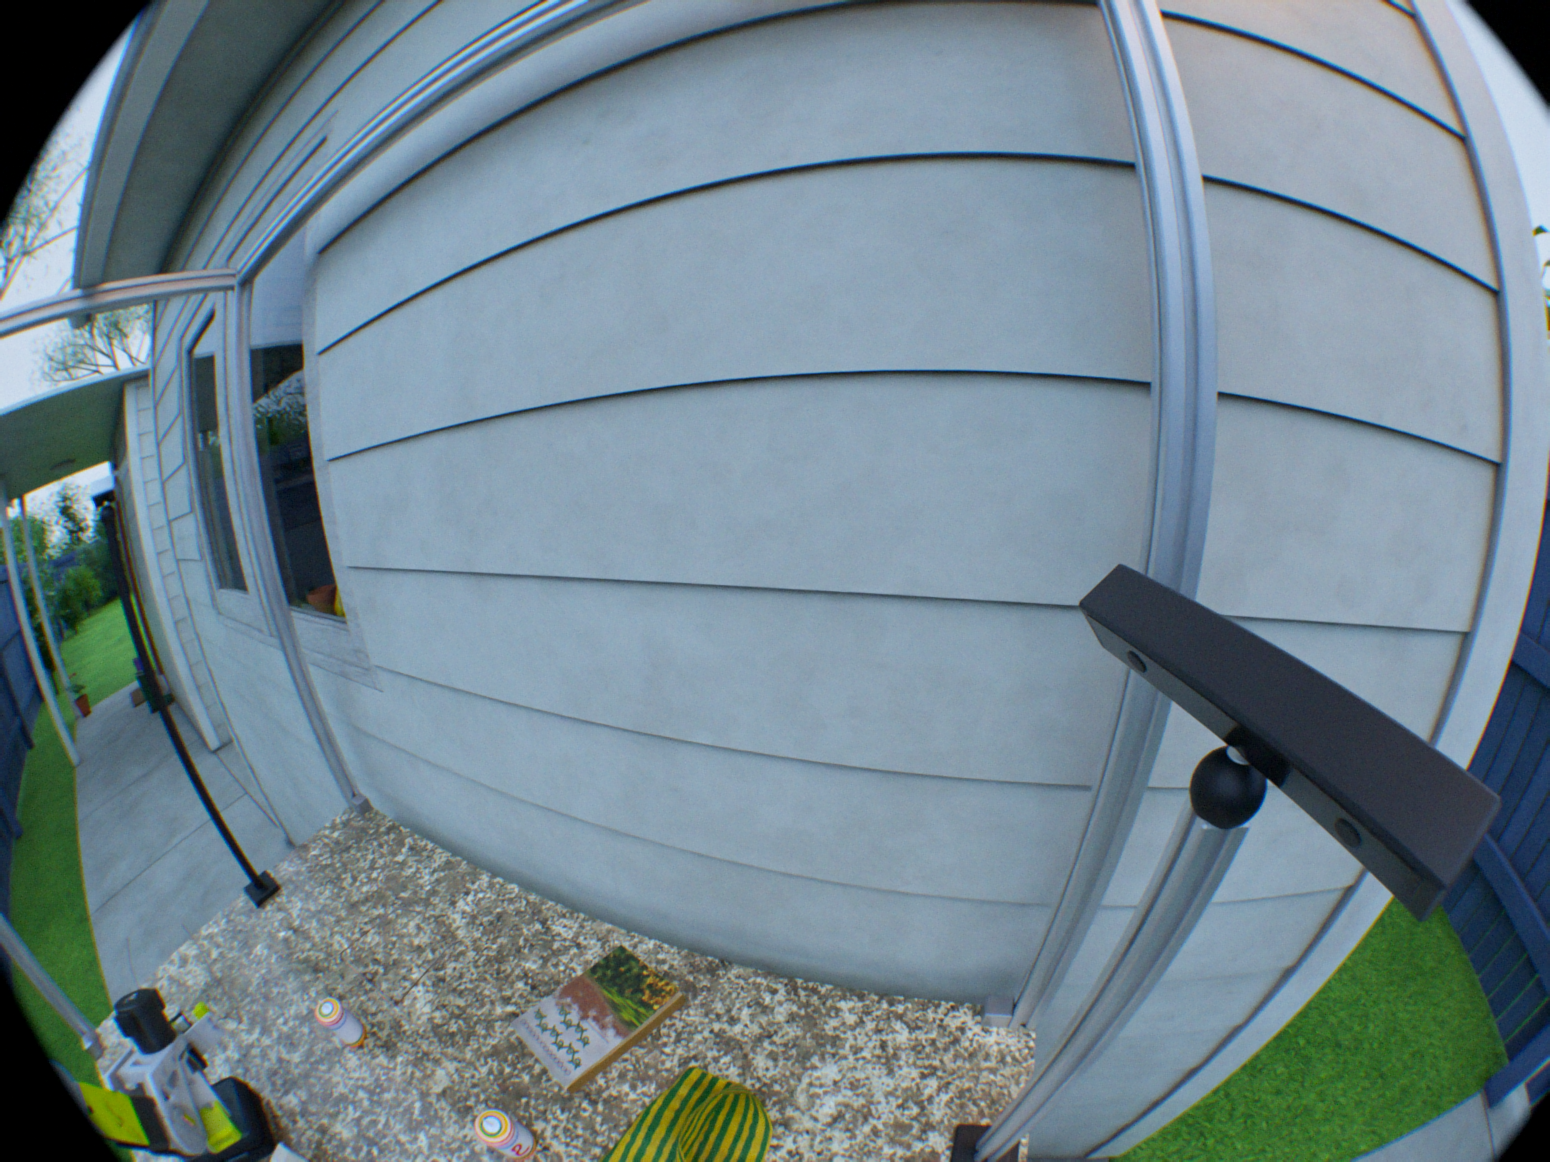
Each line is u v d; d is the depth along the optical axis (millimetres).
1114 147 228
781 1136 333
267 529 559
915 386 330
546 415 413
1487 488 191
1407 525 237
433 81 249
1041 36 208
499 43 226
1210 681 131
